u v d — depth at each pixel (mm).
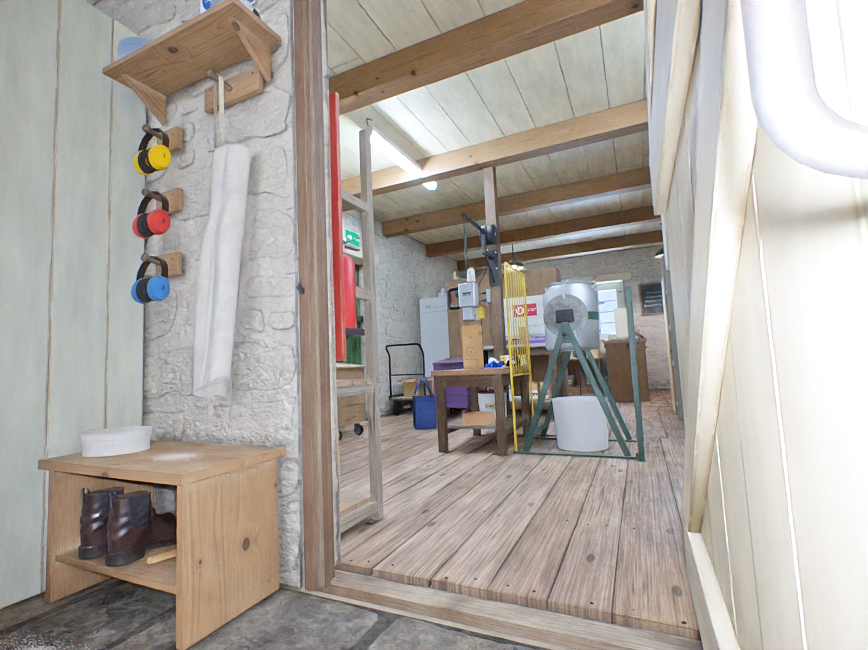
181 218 1711
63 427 1493
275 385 1459
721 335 404
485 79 3249
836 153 96
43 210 1490
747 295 325
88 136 1634
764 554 341
